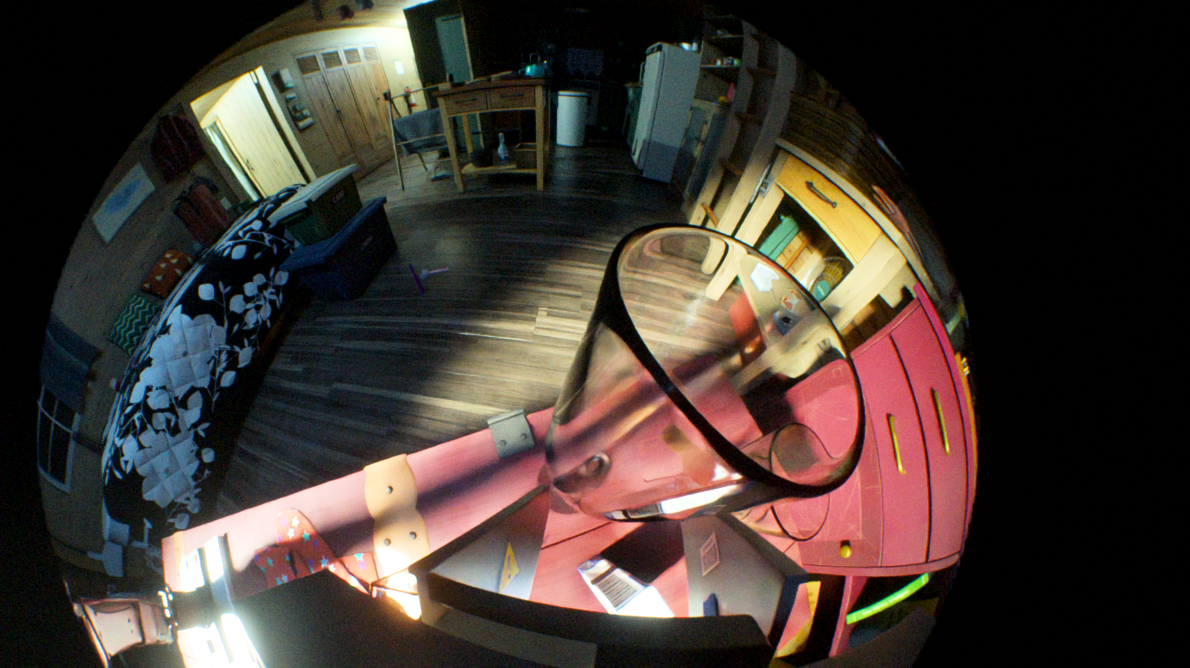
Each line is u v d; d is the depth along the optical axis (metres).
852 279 0.209
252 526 0.232
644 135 1.150
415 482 0.239
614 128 2.395
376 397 0.890
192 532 0.231
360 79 1.139
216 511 0.774
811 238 0.495
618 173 1.573
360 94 1.323
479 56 1.032
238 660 0.150
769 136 0.273
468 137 1.278
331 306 1.136
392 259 1.225
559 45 1.310
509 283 1.043
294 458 0.832
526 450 0.242
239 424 0.932
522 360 0.888
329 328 1.069
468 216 1.332
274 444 0.865
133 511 0.327
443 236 1.258
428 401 0.862
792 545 0.172
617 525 0.209
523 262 1.094
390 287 1.122
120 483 0.285
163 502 0.485
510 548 0.066
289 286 0.981
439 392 0.871
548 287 1.016
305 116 0.997
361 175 2.145
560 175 1.552
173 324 0.473
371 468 0.246
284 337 1.106
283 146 1.118
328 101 1.080
